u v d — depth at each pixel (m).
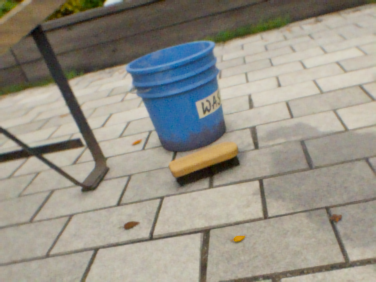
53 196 0.990
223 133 1.064
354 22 1.879
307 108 1.090
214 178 0.865
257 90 1.338
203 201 0.792
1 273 0.743
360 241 0.586
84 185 0.935
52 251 0.766
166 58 1.067
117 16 2.234
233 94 1.359
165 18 2.242
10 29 0.796
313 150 0.869
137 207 0.836
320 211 0.671
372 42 1.502
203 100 0.954
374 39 1.527
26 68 2.424
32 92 2.326
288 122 1.032
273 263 0.590
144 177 0.955
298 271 0.569
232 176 0.853
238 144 0.990
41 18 0.882
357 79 1.188
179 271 0.625
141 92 0.921
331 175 0.763
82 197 0.945
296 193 0.740
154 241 0.715
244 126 1.086
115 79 2.073
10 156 1.028
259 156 0.905
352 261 0.557
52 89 2.259
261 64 1.616
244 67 1.642
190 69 0.891
